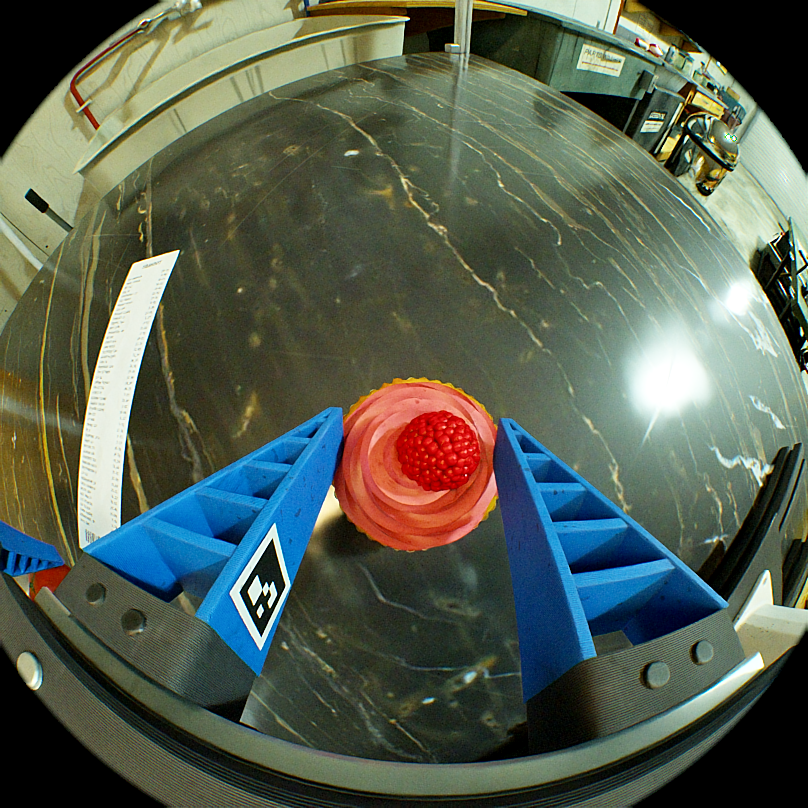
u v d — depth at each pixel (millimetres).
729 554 118
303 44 239
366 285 170
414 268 171
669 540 128
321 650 125
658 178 202
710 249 178
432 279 169
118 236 206
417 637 126
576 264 170
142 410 158
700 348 154
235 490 65
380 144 206
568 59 385
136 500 145
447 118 217
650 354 154
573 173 195
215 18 237
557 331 159
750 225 1255
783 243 981
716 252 178
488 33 417
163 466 149
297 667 122
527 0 404
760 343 154
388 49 308
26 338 192
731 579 101
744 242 1179
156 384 162
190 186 211
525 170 194
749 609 71
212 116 285
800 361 854
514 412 150
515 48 419
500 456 89
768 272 1118
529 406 150
